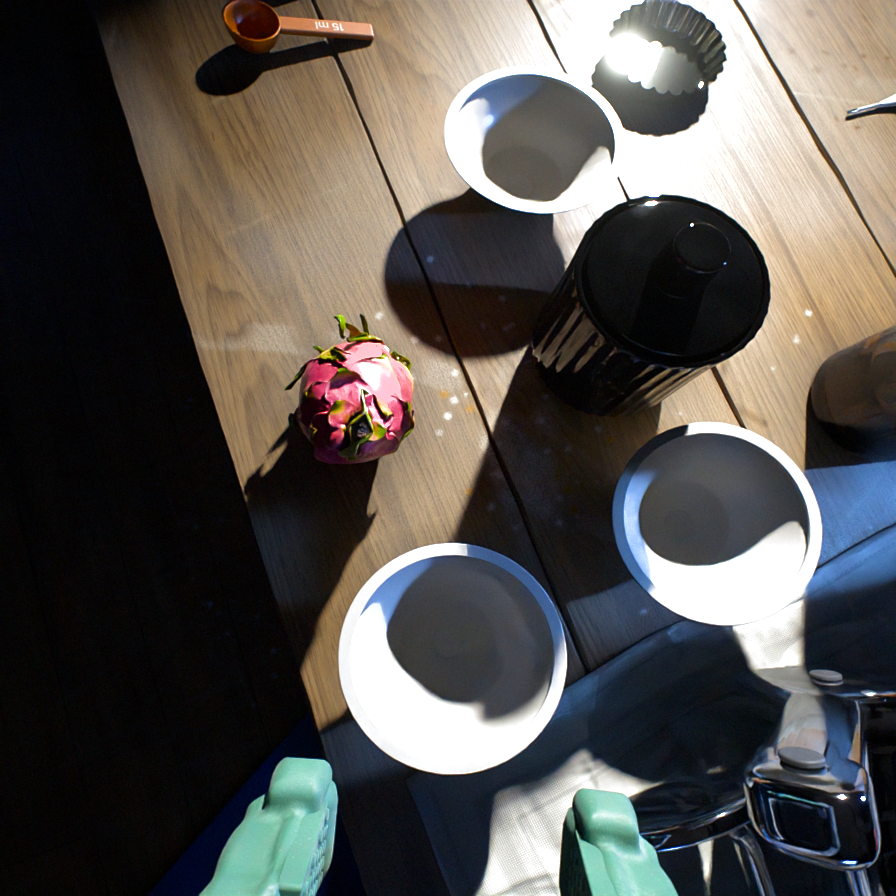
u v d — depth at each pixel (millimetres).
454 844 316
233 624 1090
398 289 390
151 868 993
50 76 1331
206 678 1065
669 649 345
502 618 323
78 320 1204
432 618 338
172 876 981
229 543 1121
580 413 377
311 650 336
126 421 1163
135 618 1081
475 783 324
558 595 352
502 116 388
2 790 1006
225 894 105
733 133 433
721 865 322
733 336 266
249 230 393
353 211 401
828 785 189
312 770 138
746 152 430
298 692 1068
